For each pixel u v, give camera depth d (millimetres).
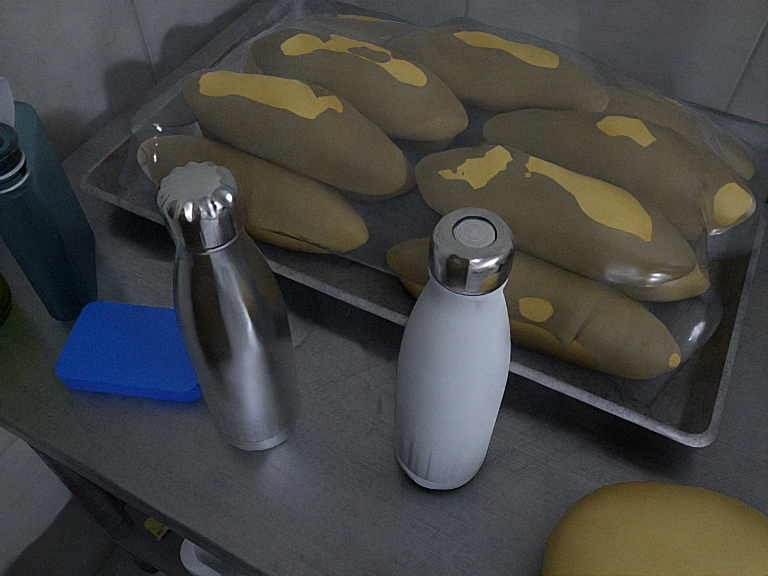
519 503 524
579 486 533
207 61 864
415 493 528
